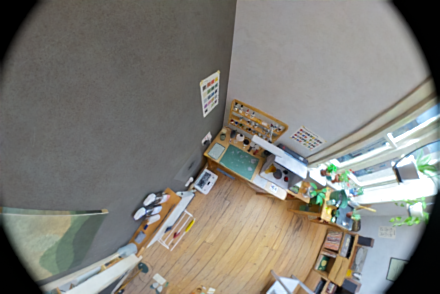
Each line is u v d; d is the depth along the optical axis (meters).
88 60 0.087
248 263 1.006
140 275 0.763
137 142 0.337
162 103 0.357
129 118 0.263
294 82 0.472
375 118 0.192
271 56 0.434
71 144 0.121
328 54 0.229
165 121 0.425
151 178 0.524
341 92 0.300
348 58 0.168
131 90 0.222
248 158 1.124
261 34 0.356
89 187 0.190
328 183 0.834
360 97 0.224
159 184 0.640
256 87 0.674
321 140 0.611
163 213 0.675
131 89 0.221
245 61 0.552
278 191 0.938
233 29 0.395
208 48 0.369
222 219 1.416
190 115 0.579
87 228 0.165
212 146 1.200
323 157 0.686
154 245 1.134
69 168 0.123
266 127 0.868
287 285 0.550
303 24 0.201
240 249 1.151
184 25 0.209
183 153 0.754
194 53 0.330
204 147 1.148
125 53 0.147
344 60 0.189
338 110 0.376
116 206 0.328
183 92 0.424
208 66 0.455
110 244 0.313
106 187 0.259
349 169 0.616
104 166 0.234
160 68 0.260
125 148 0.295
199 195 1.606
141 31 0.138
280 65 0.447
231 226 1.355
